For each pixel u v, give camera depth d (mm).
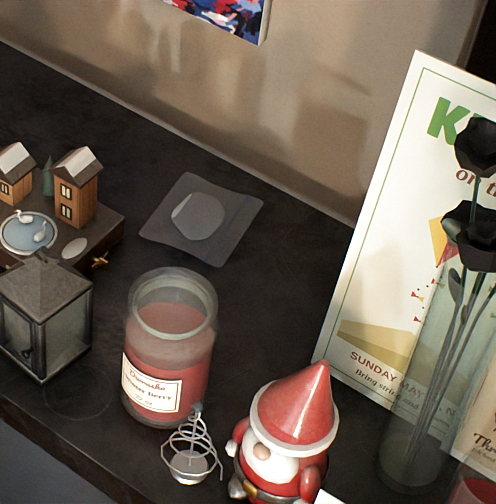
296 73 1357
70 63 1626
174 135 1446
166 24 1451
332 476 1099
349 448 1122
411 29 1213
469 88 933
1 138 1430
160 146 1430
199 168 1404
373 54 1266
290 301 1255
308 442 971
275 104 1409
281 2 1308
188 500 1074
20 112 1467
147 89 1550
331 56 1307
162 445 1097
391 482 1096
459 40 1183
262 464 995
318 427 968
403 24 1216
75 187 1225
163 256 1296
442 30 1189
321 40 1302
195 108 1509
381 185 1033
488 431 1078
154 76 1525
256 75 1401
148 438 1122
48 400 1149
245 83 1422
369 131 1336
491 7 880
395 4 1208
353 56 1286
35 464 1796
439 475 1104
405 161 1004
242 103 1446
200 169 1403
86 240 1260
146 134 1446
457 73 933
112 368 1181
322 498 973
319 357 1183
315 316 1241
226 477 1094
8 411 1163
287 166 1460
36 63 1541
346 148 1375
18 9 1630
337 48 1294
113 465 1098
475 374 1057
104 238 1269
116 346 1202
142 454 1108
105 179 1384
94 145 1427
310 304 1253
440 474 1105
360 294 1108
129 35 1509
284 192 1379
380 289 1090
